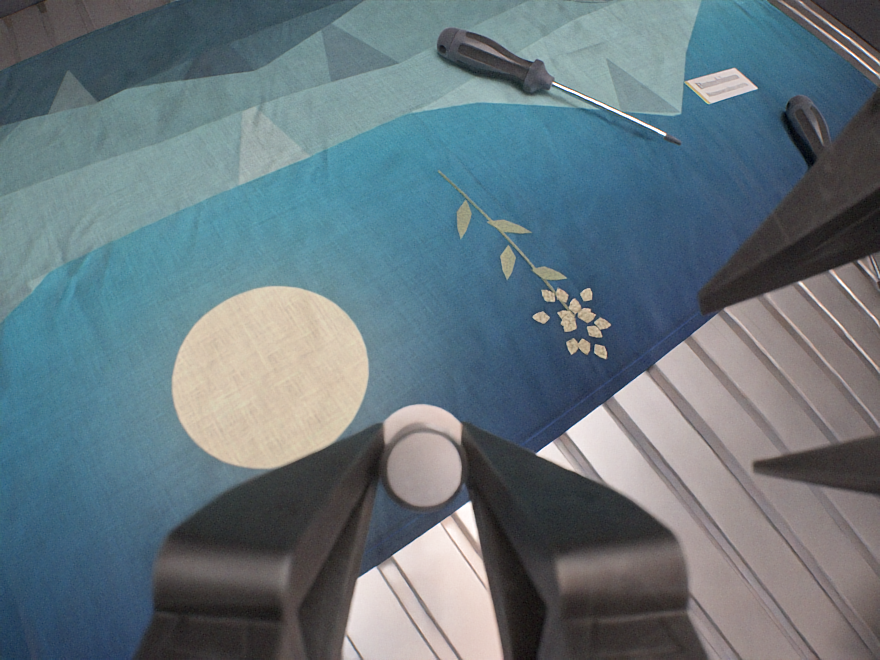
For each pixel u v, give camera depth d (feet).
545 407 1.043
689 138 1.485
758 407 1.091
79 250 1.107
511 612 0.322
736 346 1.160
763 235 0.332
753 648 0.855
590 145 1.416
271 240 1.166
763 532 0.961
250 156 1.280
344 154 1.309
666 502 0.976
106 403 0.954
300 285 1.119
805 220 0.311
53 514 0.846
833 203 0.298
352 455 0.363
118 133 1.285
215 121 1.330
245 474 0.925
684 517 0.965
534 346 1.105
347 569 0.344
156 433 0.940
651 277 1.222
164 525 0.866
